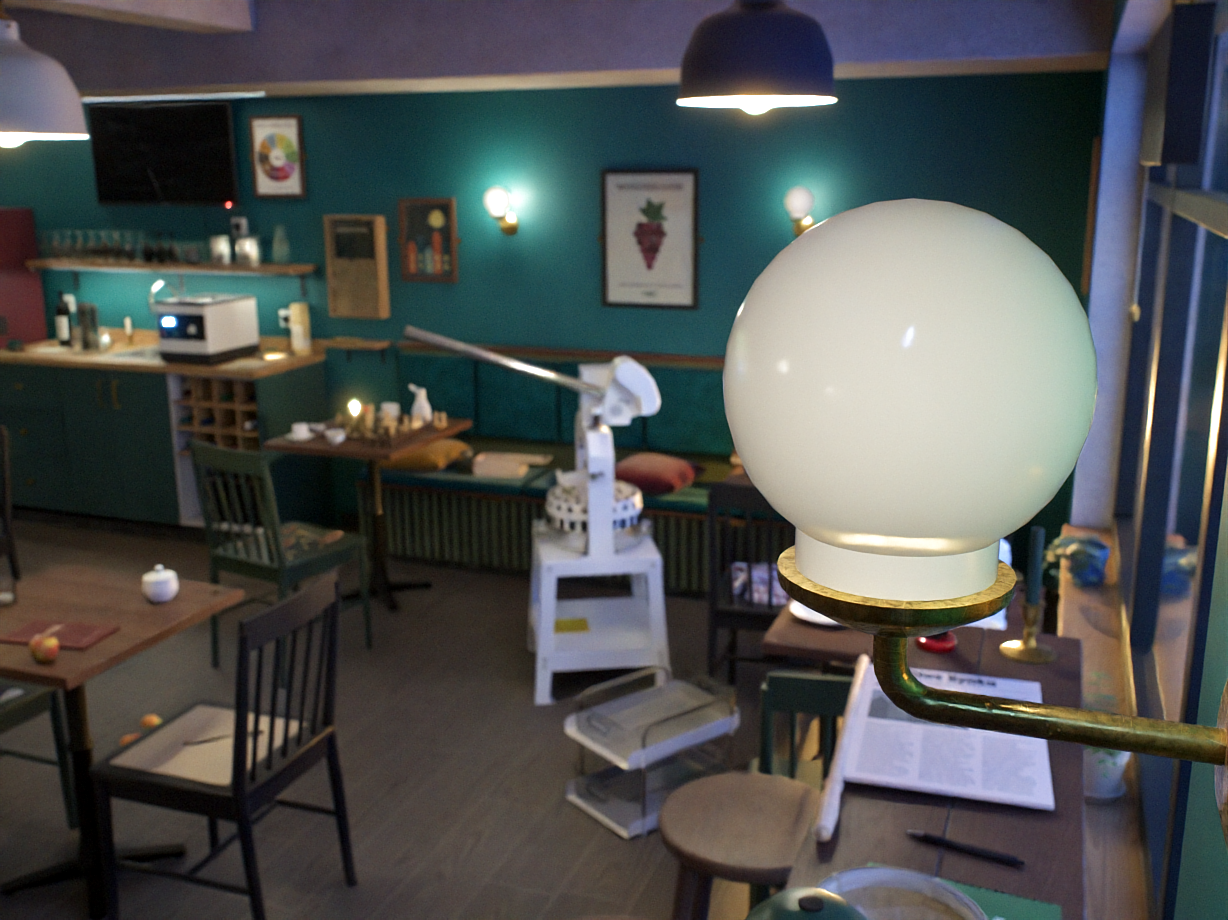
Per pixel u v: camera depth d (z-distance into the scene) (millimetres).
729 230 5288
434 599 5272
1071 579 3595
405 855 3312
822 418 353
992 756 1629
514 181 5595
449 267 5802
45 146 6513
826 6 4219
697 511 5084
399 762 3830
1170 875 1808
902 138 4947
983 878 1372
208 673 4516
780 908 923
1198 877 537
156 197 6240
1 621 3011
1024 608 1977
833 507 366
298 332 6077
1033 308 348
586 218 5510
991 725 409
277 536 4263
